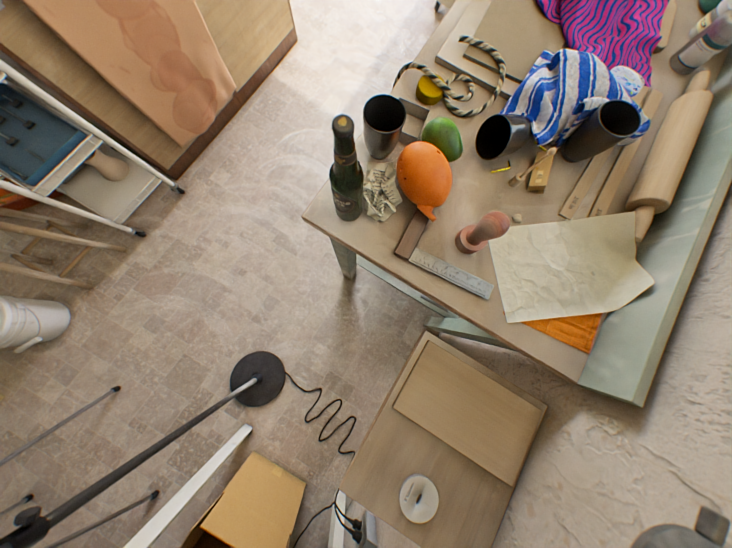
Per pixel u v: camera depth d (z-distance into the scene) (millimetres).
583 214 538
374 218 499
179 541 1117
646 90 595
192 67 1087
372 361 1297
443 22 600
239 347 1265
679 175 500
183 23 983
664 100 601
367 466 498
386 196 506
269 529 896
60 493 1118
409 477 497
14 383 1178
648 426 385
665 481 340
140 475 1148
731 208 459
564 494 431
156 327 1257
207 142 1428
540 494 462
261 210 1399
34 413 1163
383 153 487
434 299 496
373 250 493
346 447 1220
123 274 1290
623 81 536
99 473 1140
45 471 1128
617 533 353
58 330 1200
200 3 1070
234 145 1456
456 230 513
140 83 969
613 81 498
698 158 533
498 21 584
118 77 906
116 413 1183
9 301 1053
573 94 504
